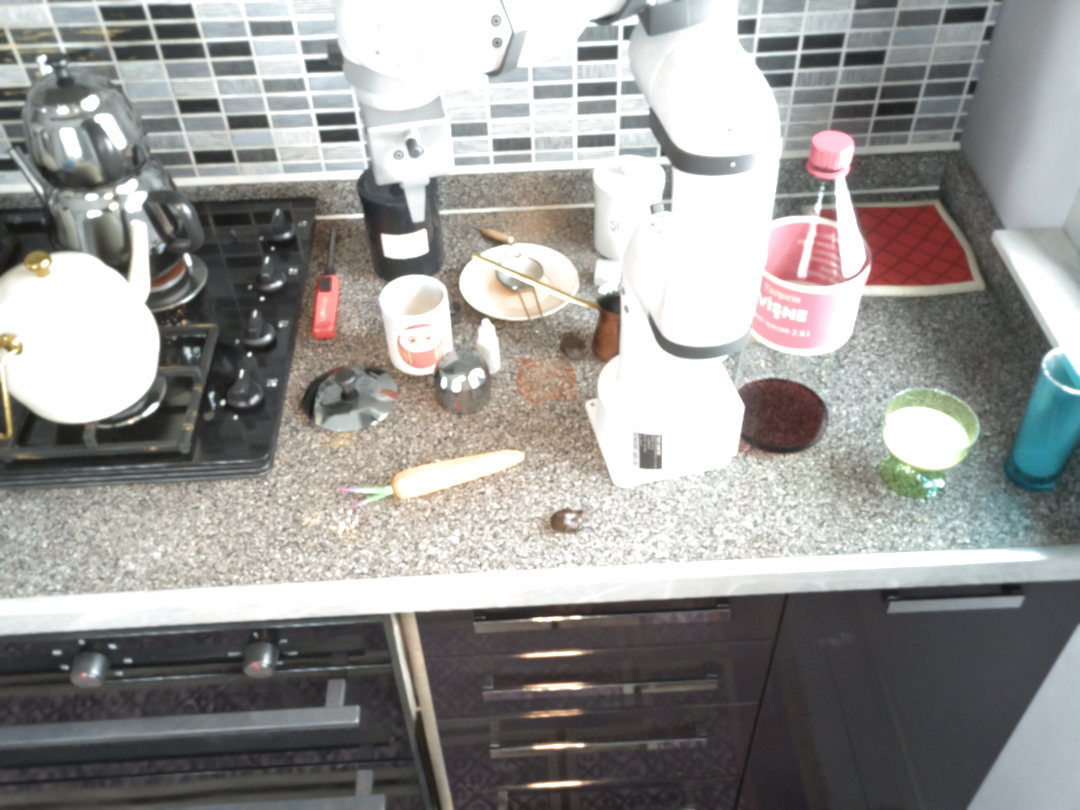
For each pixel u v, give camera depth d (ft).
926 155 4.730
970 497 3.587
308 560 3.471
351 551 3.492
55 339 3.337
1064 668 4.051
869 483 3.640
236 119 4.520
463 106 4.520
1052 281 3.864
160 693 3.712
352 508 3.620
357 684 3.733
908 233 4.591
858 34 4.370
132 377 3.534
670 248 2.732
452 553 3.476
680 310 2.838
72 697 3.702
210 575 3.440
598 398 3.657
